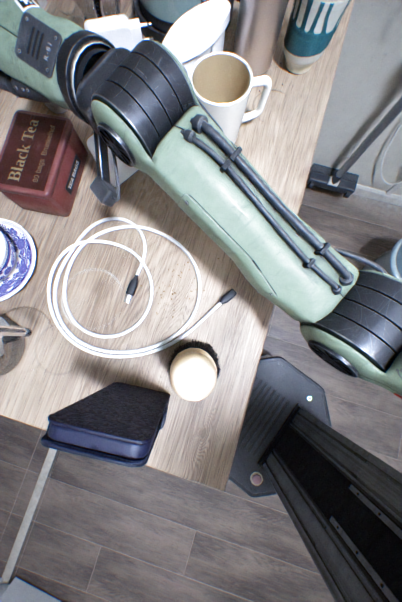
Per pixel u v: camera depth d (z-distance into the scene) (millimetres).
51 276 364
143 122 176
